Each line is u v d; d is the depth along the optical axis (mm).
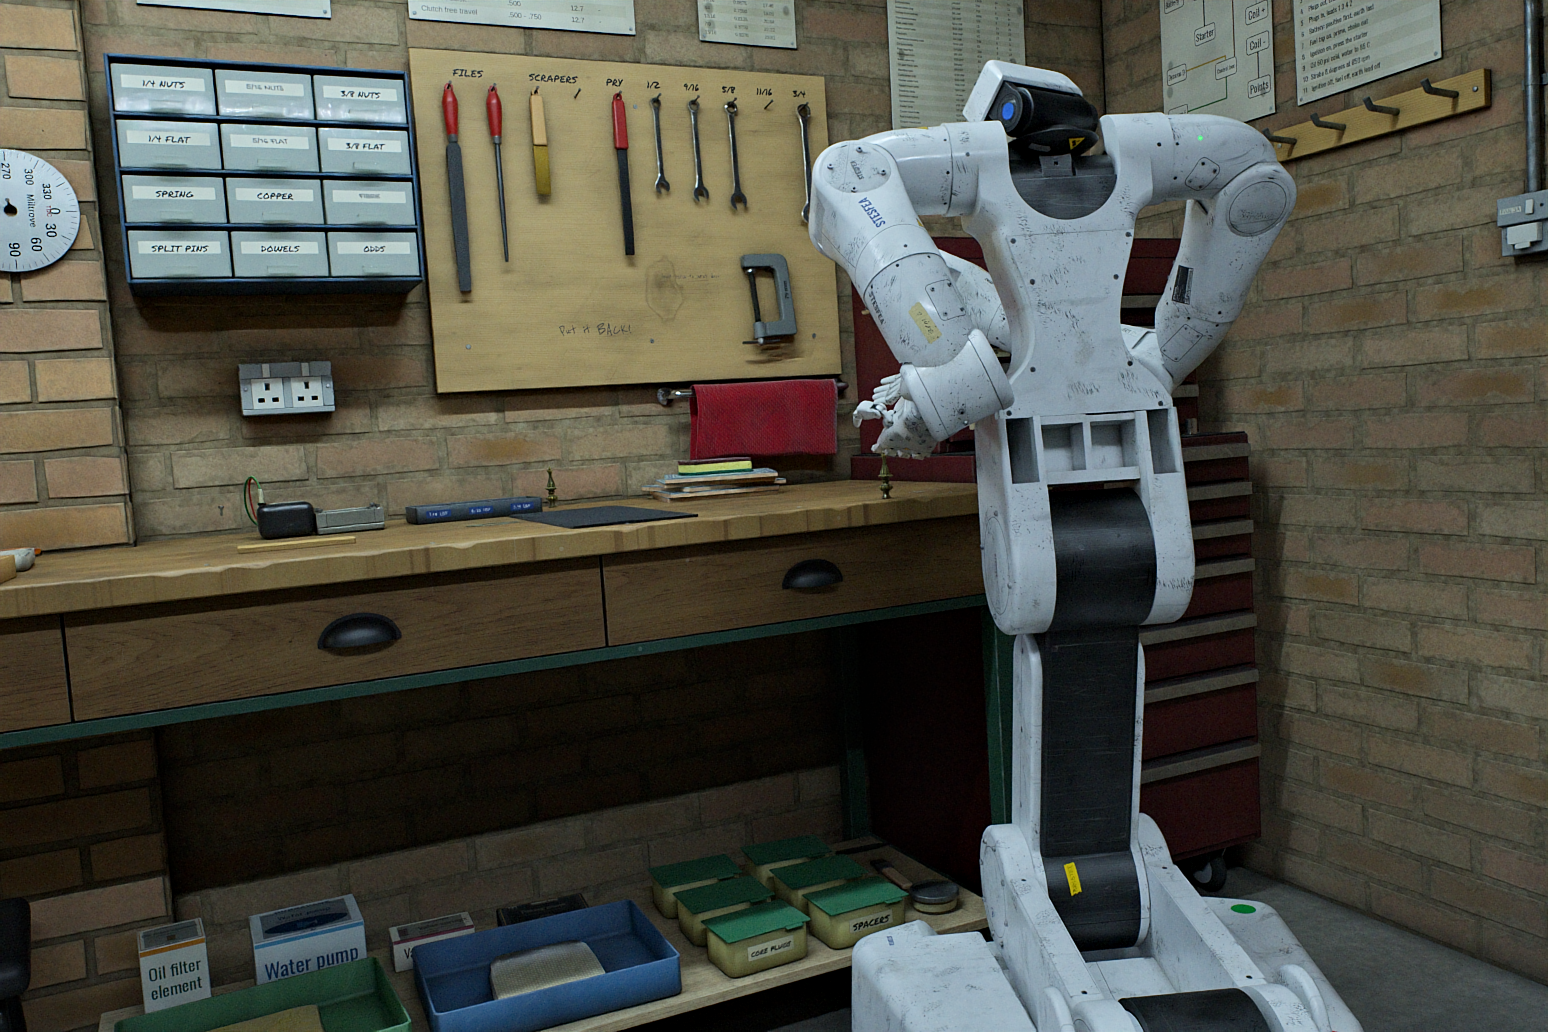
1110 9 2775
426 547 1570
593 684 2351
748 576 1808
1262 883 2560
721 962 1880
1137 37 2707
